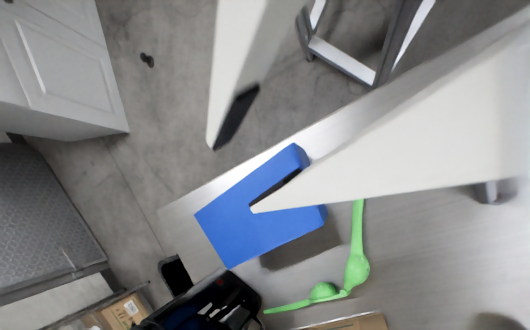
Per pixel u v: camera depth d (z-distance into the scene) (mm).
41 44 921
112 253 1955
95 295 1934
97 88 1141
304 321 475
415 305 374
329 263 393
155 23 1036
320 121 303
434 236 318
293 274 430
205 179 1315
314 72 919
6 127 1163
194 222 455
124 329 1704
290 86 969
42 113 980
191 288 387
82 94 1082
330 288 373
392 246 344
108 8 1075
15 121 1074
